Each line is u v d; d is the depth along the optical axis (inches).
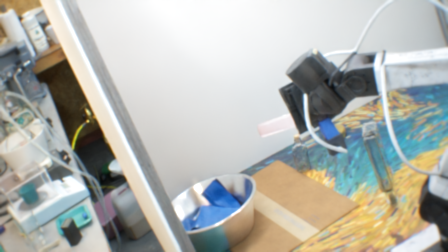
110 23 81.27
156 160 86.71
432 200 58.71
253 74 87.32
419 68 54.41
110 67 82.51
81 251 94.46
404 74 54.92
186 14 83.35
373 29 90.13
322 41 88.67
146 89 84.27
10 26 164.60
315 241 71.61
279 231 75.26
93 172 195.44
